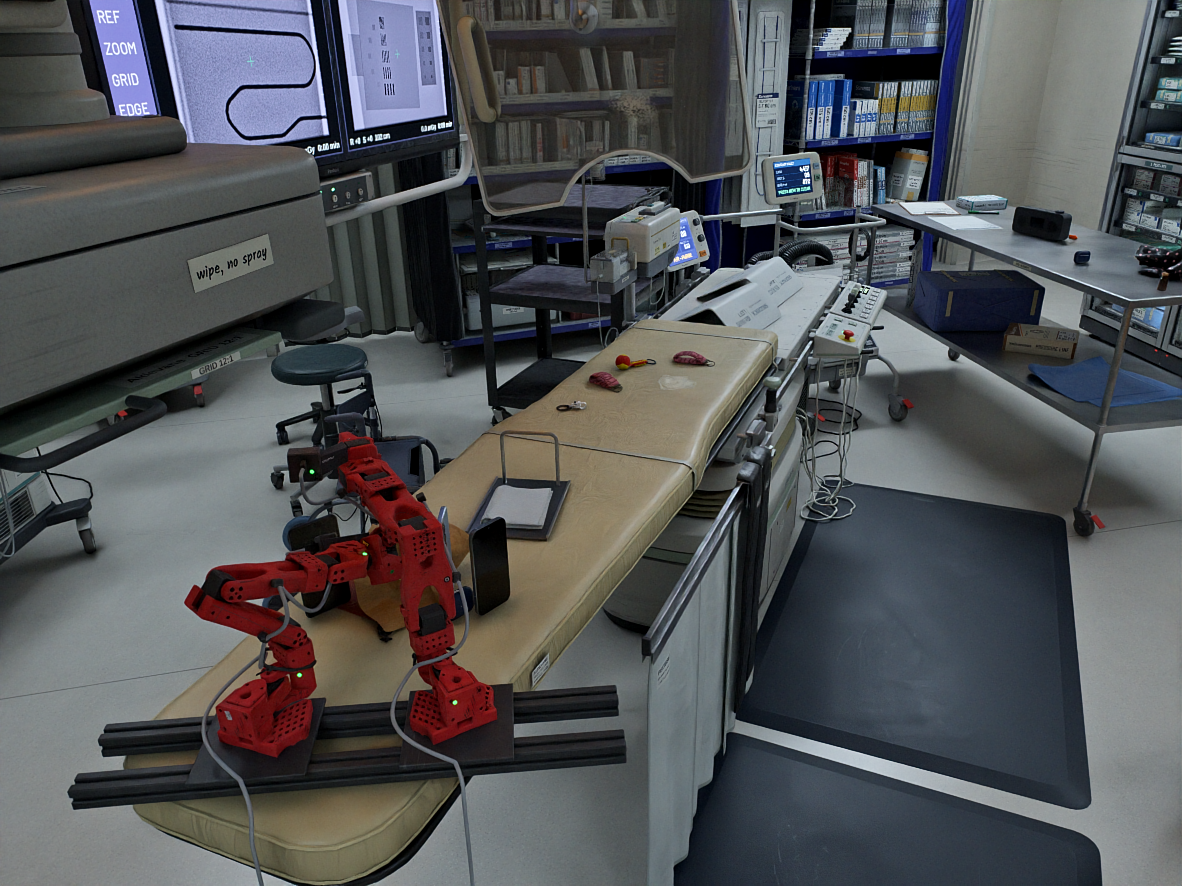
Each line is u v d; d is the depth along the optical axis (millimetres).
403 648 1340
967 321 4038
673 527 2560
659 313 3218
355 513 3522
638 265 2985
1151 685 2525
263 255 722
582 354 5203
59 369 575
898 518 3375
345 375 2946
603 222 3753
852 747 2323
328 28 2216
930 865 1986
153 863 2049
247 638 1375
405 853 1098
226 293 693
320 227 781
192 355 701
